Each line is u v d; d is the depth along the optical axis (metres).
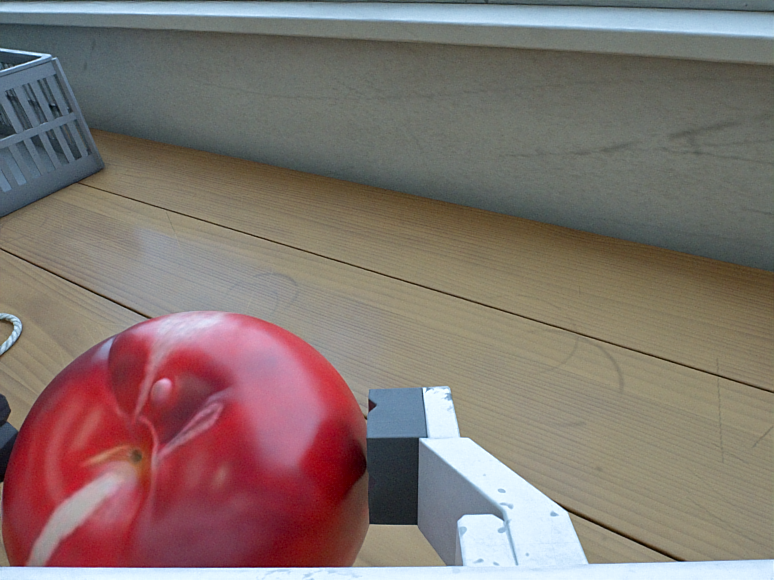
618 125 0.510
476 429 0.385
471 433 0.383
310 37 0.642
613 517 0.324
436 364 0.439
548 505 0.066
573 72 0.504
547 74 0.518
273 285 0.546
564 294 0.492
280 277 0.556
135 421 0.090
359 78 0.638
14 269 0.621
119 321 0.524
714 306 0.460
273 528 0.080
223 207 0.691
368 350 0.459
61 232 0.682
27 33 0.970
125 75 0.883
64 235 0.675
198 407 0.086
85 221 0.699
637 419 0.378
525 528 0.063
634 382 0.404
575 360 0.427
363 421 0.109
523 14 0.503
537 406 0.396
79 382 0.093
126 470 0.088
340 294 0.524
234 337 0.097
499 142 0.588
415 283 0.527
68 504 0.082
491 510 0.068
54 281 0.593
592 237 0.559
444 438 0.081
